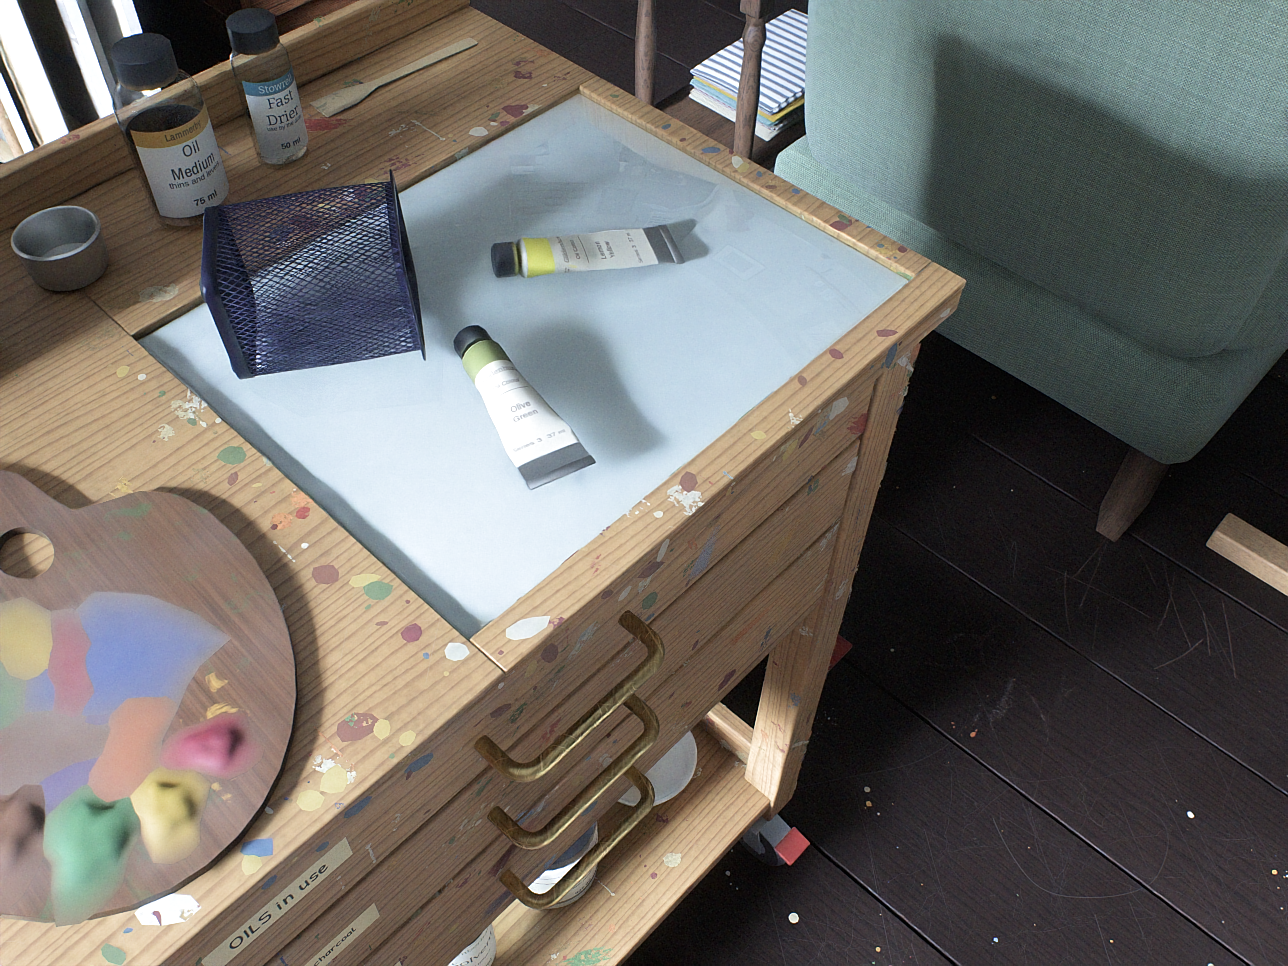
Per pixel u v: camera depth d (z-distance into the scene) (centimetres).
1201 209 114.6
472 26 85.0
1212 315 125.0
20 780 47.2
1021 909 125.7
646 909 109.9
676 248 69.4
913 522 158.7
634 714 67.4
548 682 59.2
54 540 54.8
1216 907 126.2
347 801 47.5
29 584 53.2
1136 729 139.7
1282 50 98.6
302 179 73.2
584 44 232.5
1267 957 122.9
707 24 238.3
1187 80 106.4
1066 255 130.8
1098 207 123.1
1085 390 141.5
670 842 114.0
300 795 47.6
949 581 152.7
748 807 116.5
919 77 128.9
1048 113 119.8
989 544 156.6
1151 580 153.4
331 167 74.1
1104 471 165.1
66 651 51.0
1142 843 130.7
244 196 72.1
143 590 53.1
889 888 126.9
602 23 238.1
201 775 47.5
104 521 55.5
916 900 126.1
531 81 80.6
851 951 122.6
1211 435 139.5
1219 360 132.9
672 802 116.6
